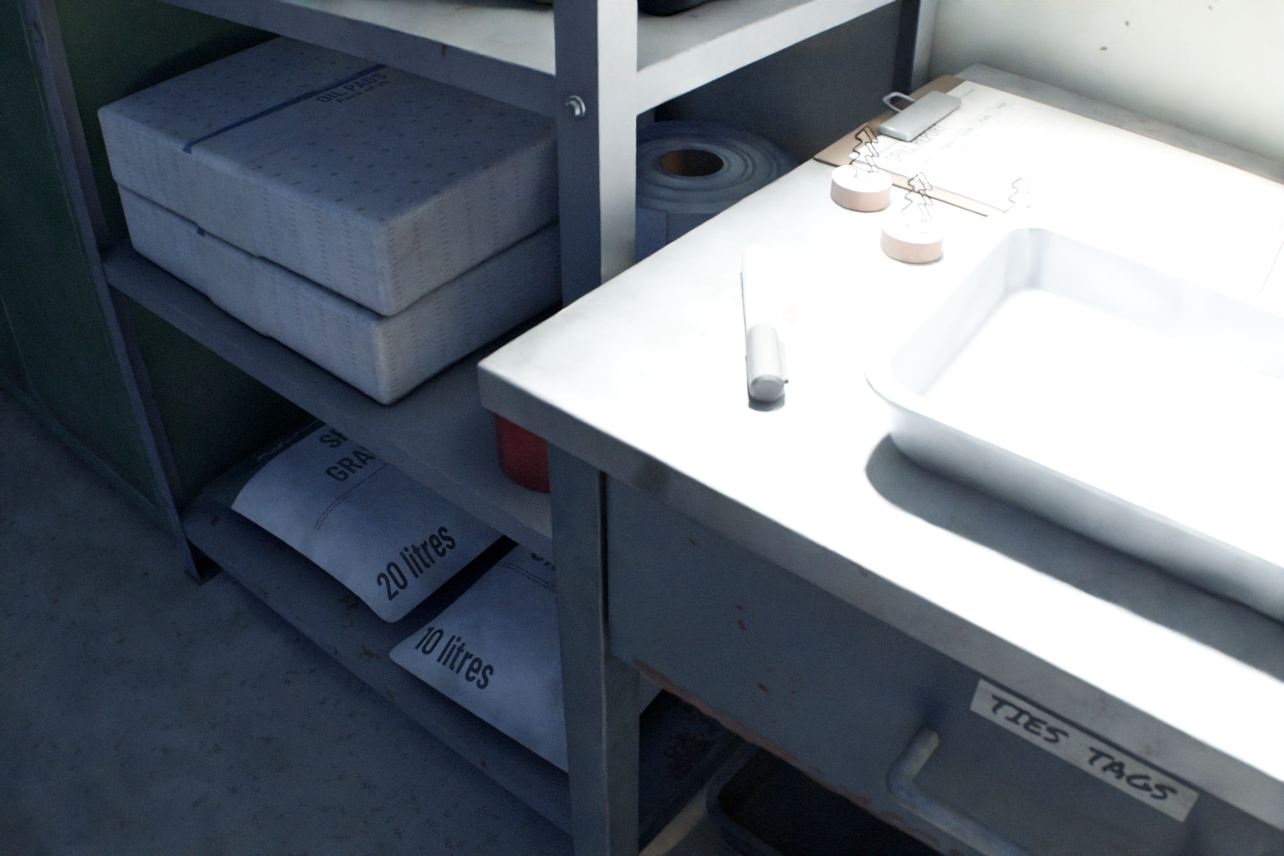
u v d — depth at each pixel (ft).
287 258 3.456
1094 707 1.457
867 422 1.860
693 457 1.786
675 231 3.190
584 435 1.880
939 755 1.773
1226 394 1.919
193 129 3.638
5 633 5.058
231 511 5.204
